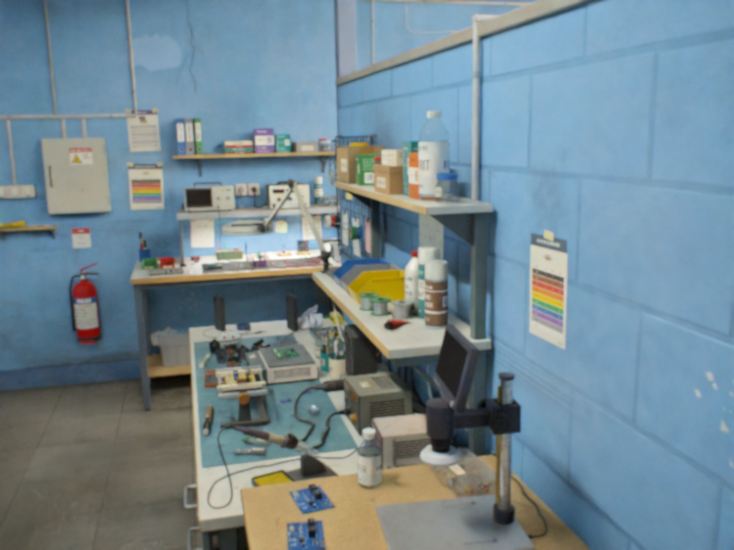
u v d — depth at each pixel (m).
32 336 4.730
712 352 0.987
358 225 2.849
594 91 1.227
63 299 4.736
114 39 4.524
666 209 1.062
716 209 0.962
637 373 1.163
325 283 2.373
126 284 4.820
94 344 4.840
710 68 0.956
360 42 4.910
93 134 4.596
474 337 1.690
